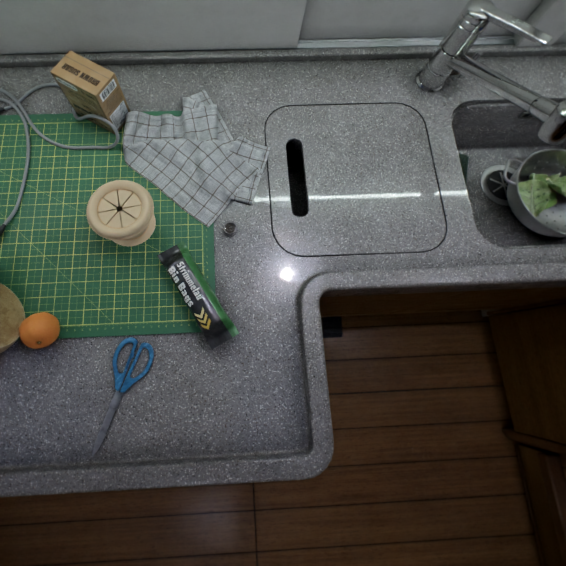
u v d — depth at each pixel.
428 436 1.546
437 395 1.591
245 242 0.814
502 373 1.541
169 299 0.774
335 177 0.863
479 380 1.612
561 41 0.957
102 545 1.417
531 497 1.478
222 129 0.890
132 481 0.657
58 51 0.909
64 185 0.840
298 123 0.901
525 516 1.473
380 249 0.817
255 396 0.727
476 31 0.763
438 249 0.819
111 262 0.793
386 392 1.590
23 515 1.438
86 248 0.800
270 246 0.813
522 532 1.457
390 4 0.855
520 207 0.983
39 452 0.692
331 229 0.827
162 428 0.708
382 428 1.551
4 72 0.923
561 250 0.824
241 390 0.730
